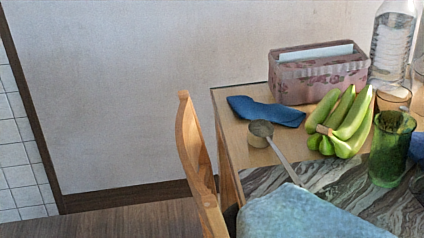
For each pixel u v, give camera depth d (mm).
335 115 1154
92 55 1691
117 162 1967
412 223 978
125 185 2041
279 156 1120
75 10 1595
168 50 1719
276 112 1299
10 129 1814
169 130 1913
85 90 1764
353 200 1035
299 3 1687
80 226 2020
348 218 977
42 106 1778
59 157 1915
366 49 1827
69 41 1652
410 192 1046
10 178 1940
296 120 1270
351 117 1128
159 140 1934
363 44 1814
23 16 1584
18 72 1683
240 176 1114
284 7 1688
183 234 1953
